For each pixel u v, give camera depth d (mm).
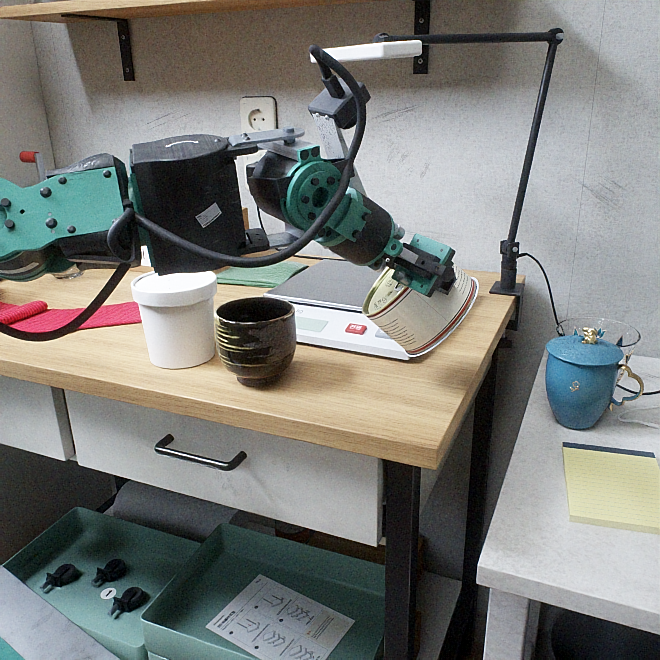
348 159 492
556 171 1026
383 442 614
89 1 1068
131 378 744
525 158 943
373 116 1114
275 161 489
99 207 442
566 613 1139
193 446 752
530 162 941
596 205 1019
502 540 650
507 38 860
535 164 1035
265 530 1507
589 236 1039
